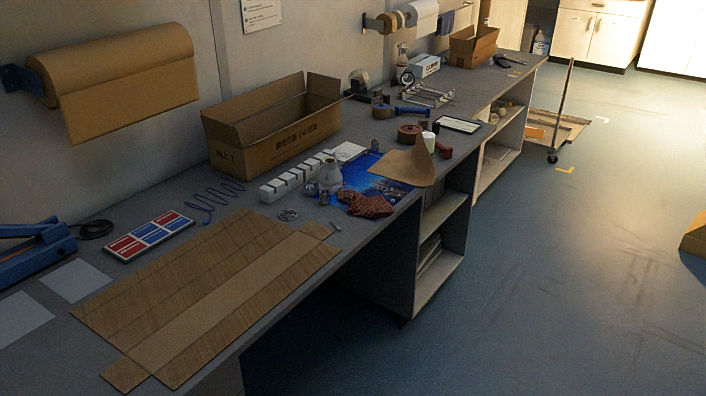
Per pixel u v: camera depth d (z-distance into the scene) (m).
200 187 1.824
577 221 3.173
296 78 2.192
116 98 1.452
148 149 1.777
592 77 5.467
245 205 1.727
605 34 5.403
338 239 1.569
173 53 1.549
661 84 5.298
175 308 1.309
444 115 2.366
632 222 3.169
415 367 2.220
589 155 3.929
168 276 1.414
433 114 2.400
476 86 2.871
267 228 1.609
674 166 3.790
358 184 1.848
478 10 3.712
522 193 3.449
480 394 2.107
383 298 2.375
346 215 1.681
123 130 1.676
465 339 2.357
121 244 1.517
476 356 2.274
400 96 2.732
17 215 1.482
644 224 3.151
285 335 2.369
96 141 1.611
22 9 1.331
